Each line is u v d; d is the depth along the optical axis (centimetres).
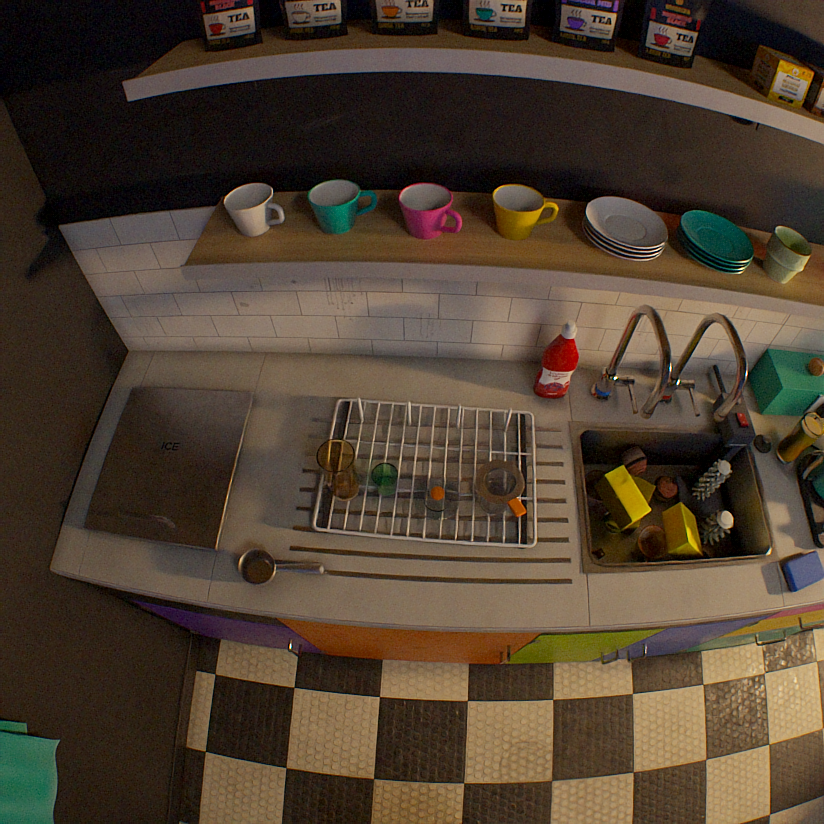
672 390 109.6
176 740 136.7
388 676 161.4
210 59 51.9
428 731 150.2
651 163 75.3
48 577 89.2
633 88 48.6
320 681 159.9
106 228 90.3
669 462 120.6
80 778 84.8
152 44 60.1
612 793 133.5
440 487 95.5
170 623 144.5
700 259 73.8
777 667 152.4
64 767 80.3
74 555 91.9
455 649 126.3
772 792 123.3
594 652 134.5
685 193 79.1
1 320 75.5
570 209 81.9
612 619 86.2
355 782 139.4
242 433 107.3
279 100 70.6
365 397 114.9
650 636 113.1
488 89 68.1
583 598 88.9
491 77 66.4
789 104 49.2
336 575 92.1
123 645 116.6
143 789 111.2
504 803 134.5
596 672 159.7
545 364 105.6
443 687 159.1
